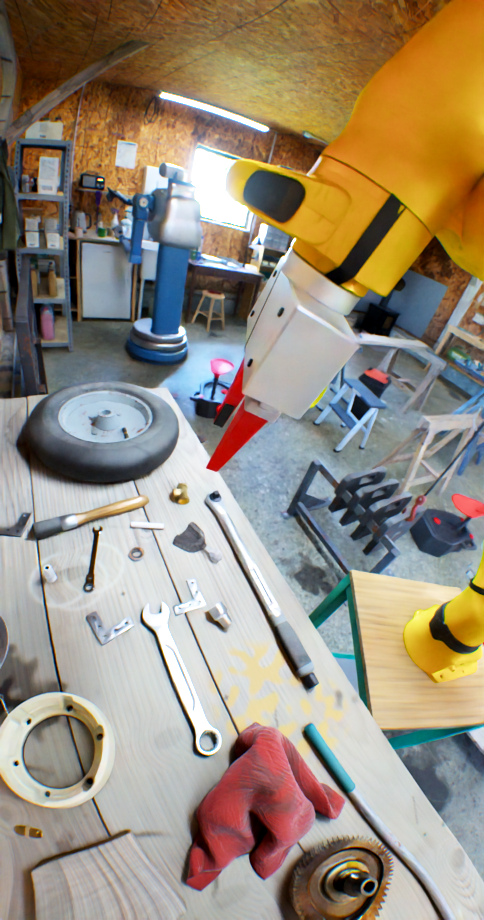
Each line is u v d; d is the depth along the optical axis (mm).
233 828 307
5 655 399
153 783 365
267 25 955
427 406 4200
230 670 510
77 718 397
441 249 5314
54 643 466
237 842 312
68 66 1678
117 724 410
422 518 2087
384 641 722
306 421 2973
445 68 91
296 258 193
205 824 314
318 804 371
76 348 2916
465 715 614
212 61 1646
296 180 149
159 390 1098
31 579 529
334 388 3747
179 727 429
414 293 5950
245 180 151
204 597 597
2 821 256
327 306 201
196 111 2934
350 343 180
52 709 386
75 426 779
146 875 243
